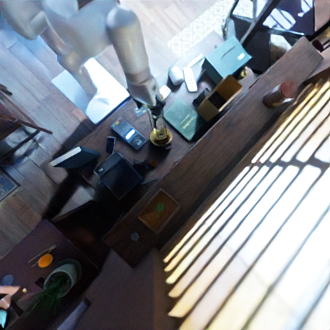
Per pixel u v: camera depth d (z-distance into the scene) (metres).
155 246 0.553
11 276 0.757
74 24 0.300
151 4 1.817
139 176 0.735
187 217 0.579
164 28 1.815
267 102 0.619
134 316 0.333
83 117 1.594
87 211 1.196
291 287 0.208
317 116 0.455
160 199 0.541
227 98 0.943
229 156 0.598
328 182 0.282
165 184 0.552
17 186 1.449
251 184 0.453
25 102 1.525
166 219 0.538
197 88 0.945
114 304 0.440
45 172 1.498
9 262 0.762
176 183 0.559
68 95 1.005
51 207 1.480
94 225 1.123
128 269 0.559
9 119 1.085
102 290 0.595
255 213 0.352
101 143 0.835
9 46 1.548
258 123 0.629
